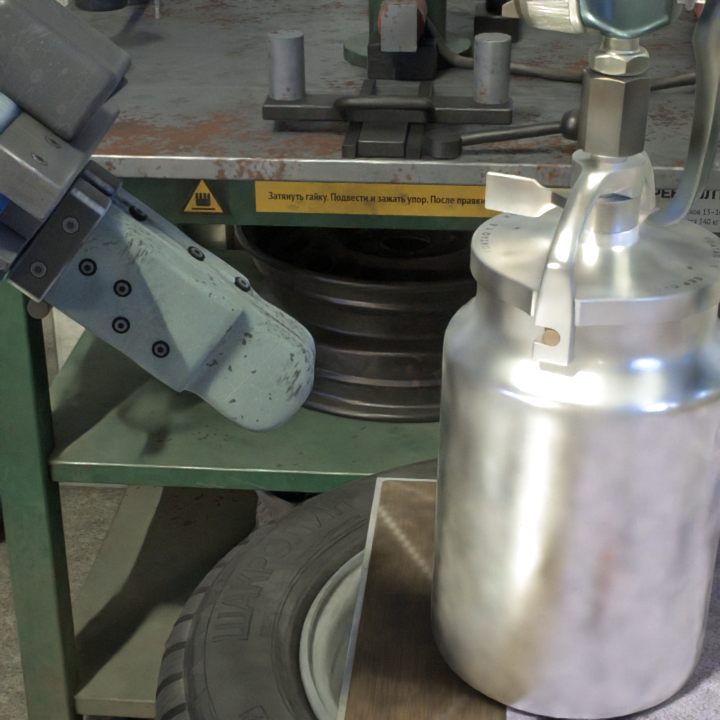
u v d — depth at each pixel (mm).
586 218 459
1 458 1599
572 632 501
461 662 531
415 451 1624
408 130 1427
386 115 1430
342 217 1455
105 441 1650
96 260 407
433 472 1296
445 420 511
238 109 1527
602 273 472
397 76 1613
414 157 1381
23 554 1647
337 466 1597
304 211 1456
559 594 496
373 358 1674
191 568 1973
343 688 547
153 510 2101
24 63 388
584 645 503
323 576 1182
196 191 1458
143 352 416
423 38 1619
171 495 2136
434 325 1672
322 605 1159
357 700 539
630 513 482
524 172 1372
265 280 1848
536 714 525
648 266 476
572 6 451
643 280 469
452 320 516
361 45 1691
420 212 1445
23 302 1521
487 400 483
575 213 458
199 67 1669
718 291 475
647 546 489
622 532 485
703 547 507
